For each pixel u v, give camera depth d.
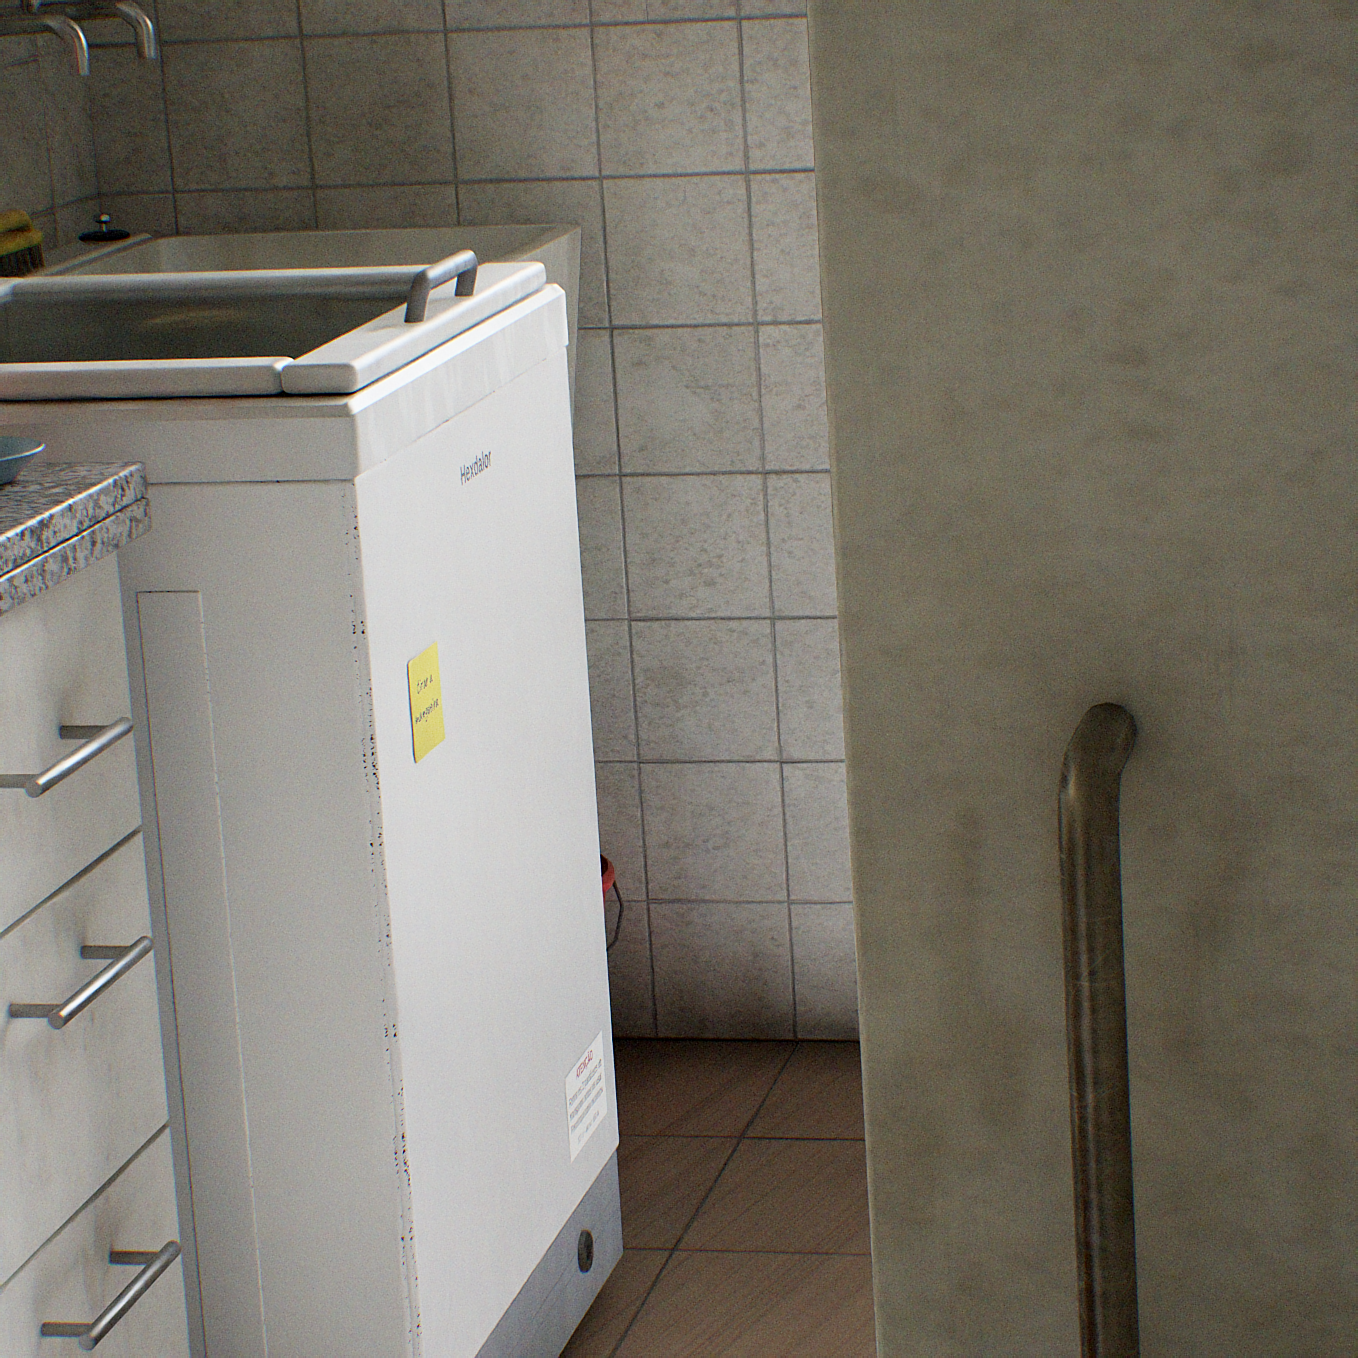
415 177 4.150
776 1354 3.455
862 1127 4.003
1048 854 0.829
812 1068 4.190
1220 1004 0.828
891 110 0.800
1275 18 0.780
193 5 4.159
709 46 4.053
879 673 0.828
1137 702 0.817
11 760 2.632
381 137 4.148
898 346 0.811
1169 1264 0.844
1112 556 0.811
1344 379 0.793
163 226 4.222
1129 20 0.786
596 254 4.128
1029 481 0.811
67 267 3.946
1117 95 0.790
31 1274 2.661
